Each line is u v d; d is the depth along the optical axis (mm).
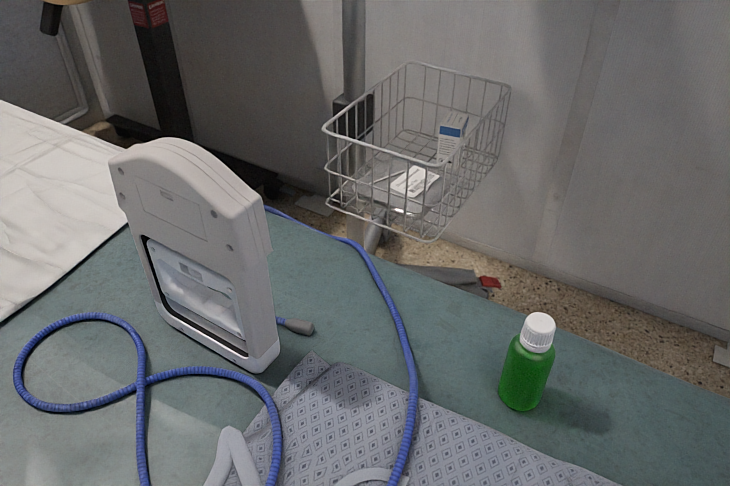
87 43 1928
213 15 1577
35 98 1882
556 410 451
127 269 571
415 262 1547
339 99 1024
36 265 571
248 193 375
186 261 432
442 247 1592
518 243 1493
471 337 506
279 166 1795
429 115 1408
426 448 400
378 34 1350
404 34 1316
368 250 1352
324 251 591
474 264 1541
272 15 1476
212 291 479
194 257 415
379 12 1316
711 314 1325
